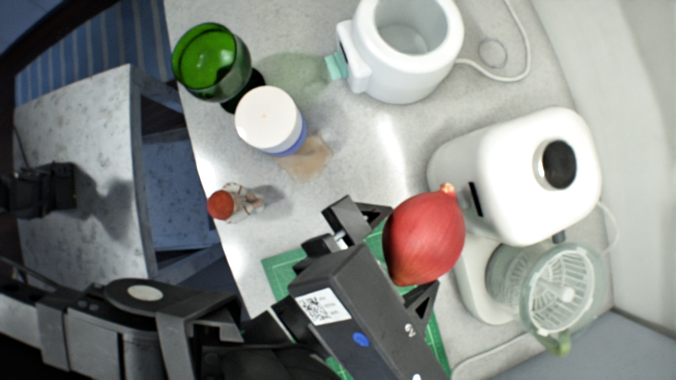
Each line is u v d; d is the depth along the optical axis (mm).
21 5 1131
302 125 464
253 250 510
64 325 146
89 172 596
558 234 312
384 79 416
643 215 403
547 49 525
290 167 515
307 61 521
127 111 601
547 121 304
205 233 1264
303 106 518
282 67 520
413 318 265
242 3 524
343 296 124
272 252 511
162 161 1172
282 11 523
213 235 1264
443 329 508
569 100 522
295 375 169
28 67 1421
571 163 296
